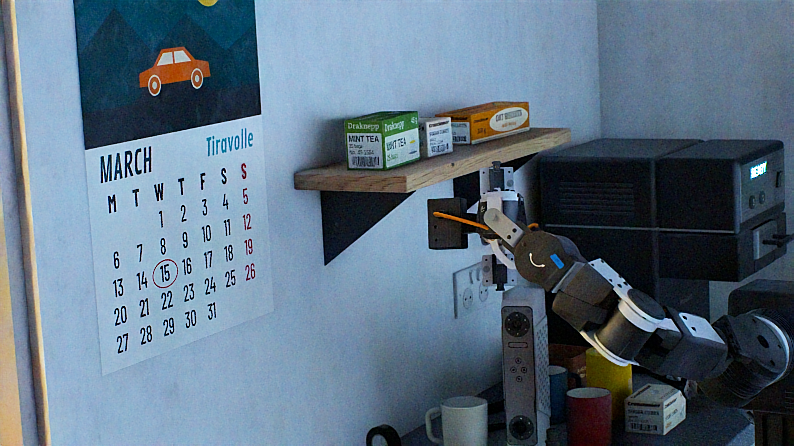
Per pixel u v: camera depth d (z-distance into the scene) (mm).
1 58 2209
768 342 2383
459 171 2826
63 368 2301
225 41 2595
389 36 3025
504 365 2907
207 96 2560
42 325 2262
